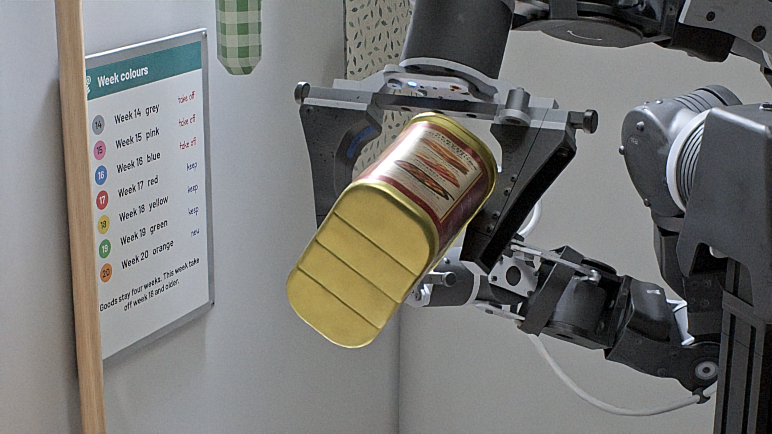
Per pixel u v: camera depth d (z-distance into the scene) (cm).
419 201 64.9
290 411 179.1
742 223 108.7
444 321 203.6
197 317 155.7
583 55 183.5
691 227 115.9
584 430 197.8
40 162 127.6
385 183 64.7
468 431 206.6
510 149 72.8
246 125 159.6
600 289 132.8
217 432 163.1
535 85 187.7
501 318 199.2
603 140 185.3
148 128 140.6
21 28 122.8
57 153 129.6
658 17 81.4
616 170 185.6
